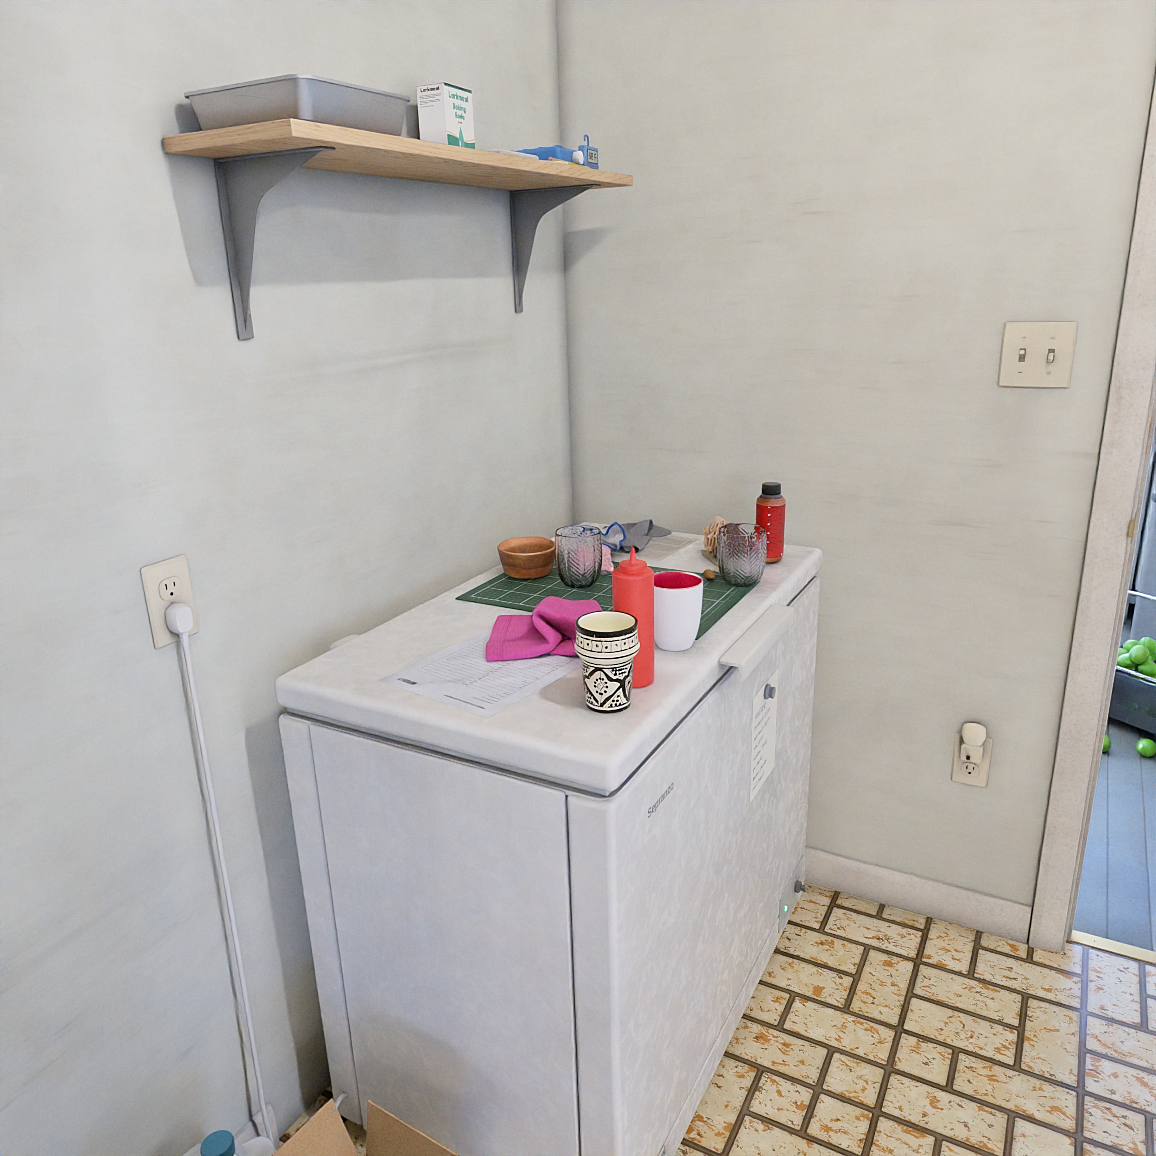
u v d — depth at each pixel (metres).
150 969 1.288
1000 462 1.721
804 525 1.938
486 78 1.705
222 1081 1.434
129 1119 1.288
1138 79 1.463
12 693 1.068
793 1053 1.704
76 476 1.103
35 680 1.090
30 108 1.005
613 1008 1.173
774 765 1.717
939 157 1.626
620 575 1.199
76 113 1.050
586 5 1.846
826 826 2.118
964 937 1.982
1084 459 1.653
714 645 1.373
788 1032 1.751
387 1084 1.460
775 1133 1.548
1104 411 1.616
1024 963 1.904
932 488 1.793
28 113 1.004
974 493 1.758
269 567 1.388
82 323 1.086
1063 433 1.657
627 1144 1.267
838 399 1.830
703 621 1.461
